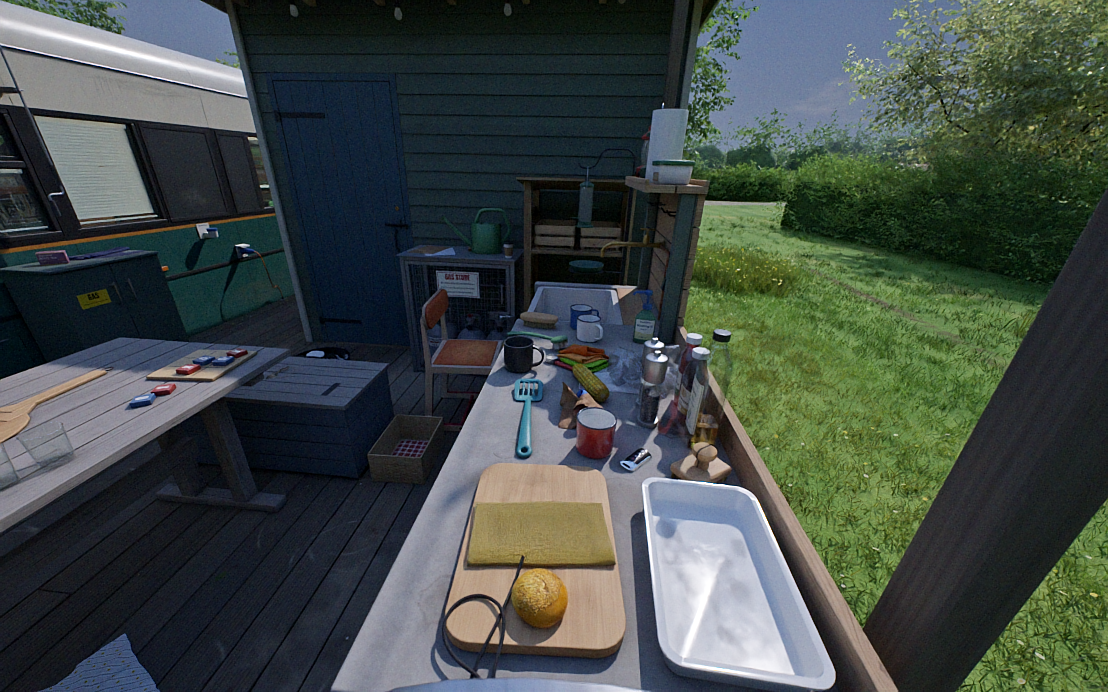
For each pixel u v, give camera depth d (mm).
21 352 2591
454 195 3008
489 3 2516
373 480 2045
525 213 2533
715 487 725
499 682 264
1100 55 8925
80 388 1382
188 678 1251
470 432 935
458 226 3100
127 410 1267
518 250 3018
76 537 1329
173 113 3432
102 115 2939
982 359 4354
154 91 3274
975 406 3511
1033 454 353
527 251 2629
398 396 2810
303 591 1514
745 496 714
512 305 2834
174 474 1818
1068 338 333
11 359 2548
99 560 1611
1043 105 9095
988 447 392
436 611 557
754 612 562
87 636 1354
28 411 1237
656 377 910
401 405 2706
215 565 1602
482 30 2574
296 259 3344
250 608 1451
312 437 1949
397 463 1990
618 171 2824
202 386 1413
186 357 1587
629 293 2035
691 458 813
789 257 9591
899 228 10364
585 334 1424
